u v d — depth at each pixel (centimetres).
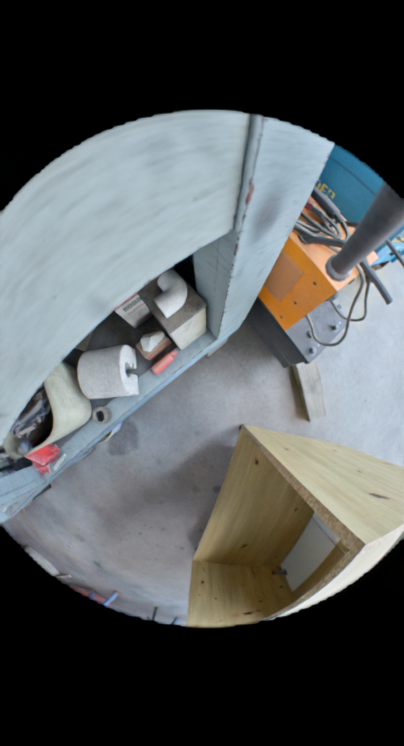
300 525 73.3
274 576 60.0
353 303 40.1
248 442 77.5
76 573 73.4
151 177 6.0
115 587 74.0
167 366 54.4
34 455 41.3
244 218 12.8
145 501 83.9
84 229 6.5
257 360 90.0
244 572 64.8
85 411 47.7
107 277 10.5
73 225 5.8
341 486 24.1
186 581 77.6
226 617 27.5
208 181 8.1
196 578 57.1
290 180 10.0
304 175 9.7
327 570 38.5
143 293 37.5
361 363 90.1
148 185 6.4
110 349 45.5
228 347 90.5
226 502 75.0
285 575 59.7
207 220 11.6
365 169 18.4
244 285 28.5
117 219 7.3
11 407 11.4
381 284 22.9
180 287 33.6
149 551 80.4
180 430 87.3
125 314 45.4
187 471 85.6
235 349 90.4
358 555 7.9
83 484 84.1
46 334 10.1
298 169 8.8
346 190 36.3
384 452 85.3
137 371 54.4
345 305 92.9
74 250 7.1
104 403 53.6
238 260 19.4
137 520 82.6
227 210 11.7
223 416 87.9
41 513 80.4
